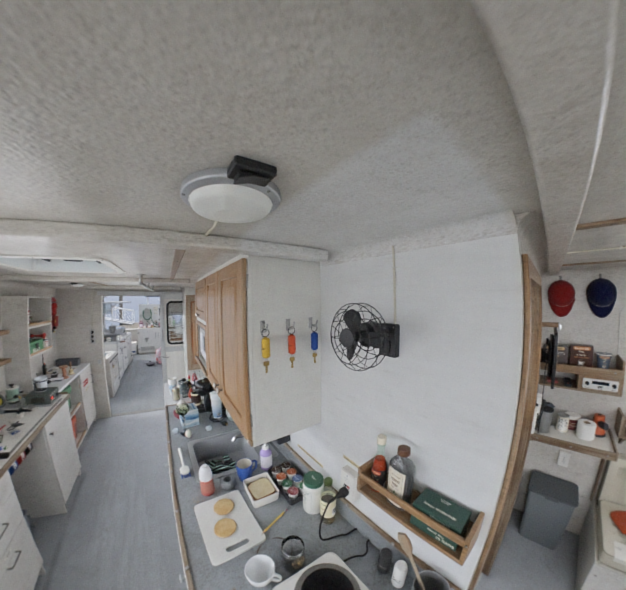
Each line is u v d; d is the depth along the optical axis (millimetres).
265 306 750
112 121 148
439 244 497
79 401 2079
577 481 913
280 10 85
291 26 95
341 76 131
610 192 215
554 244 426
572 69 67
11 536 525
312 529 669
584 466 903
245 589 436
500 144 182
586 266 929
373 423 649
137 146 188
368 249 674
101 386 2613
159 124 165
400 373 582
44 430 1113
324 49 110
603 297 898
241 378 719
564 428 968
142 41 90
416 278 551
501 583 716
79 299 2517
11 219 284
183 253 705
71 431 1507
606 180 192
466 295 446
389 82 133
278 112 167
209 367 1256
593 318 993
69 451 1386
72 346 2430
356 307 728
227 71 123
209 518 682
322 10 86
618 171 167
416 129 182
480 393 407
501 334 383
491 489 353
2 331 1195
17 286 1533
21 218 294
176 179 265
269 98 151
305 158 239
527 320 366
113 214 351
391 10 82
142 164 220
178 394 1750
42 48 72
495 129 163
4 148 135
